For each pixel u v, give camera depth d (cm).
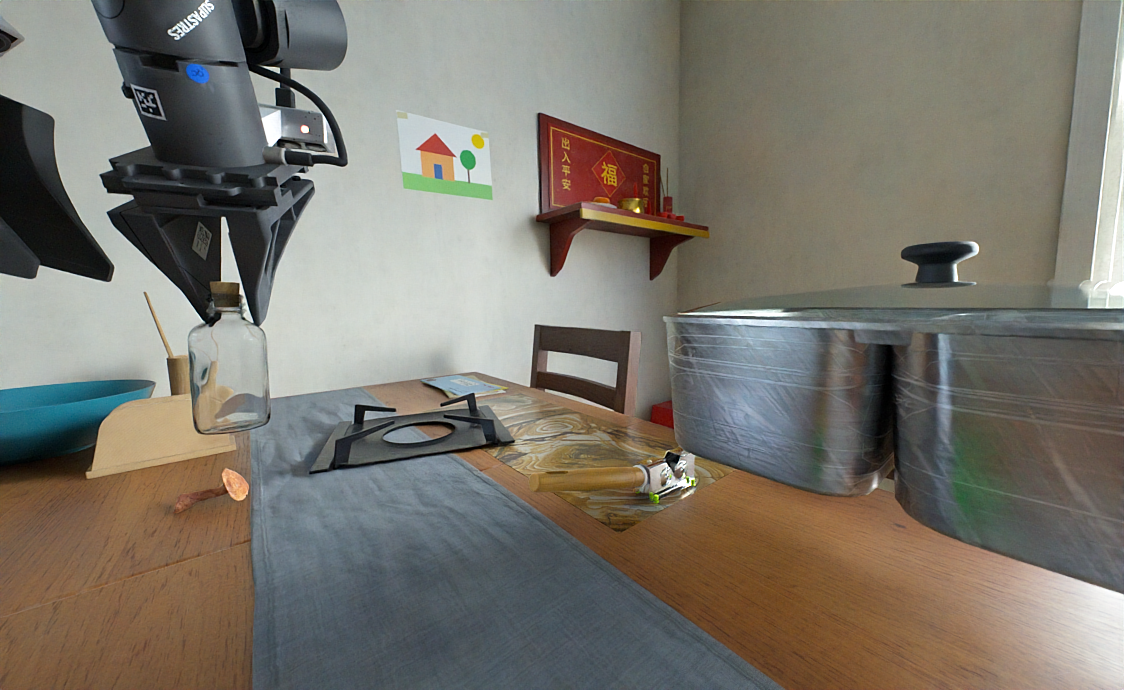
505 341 139.1
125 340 82.1
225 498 44.2
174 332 86.6
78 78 76.0
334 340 106.0
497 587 29.8
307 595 29.2
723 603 28.1
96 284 79.1
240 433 66.5
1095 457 15.0
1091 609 27.2
